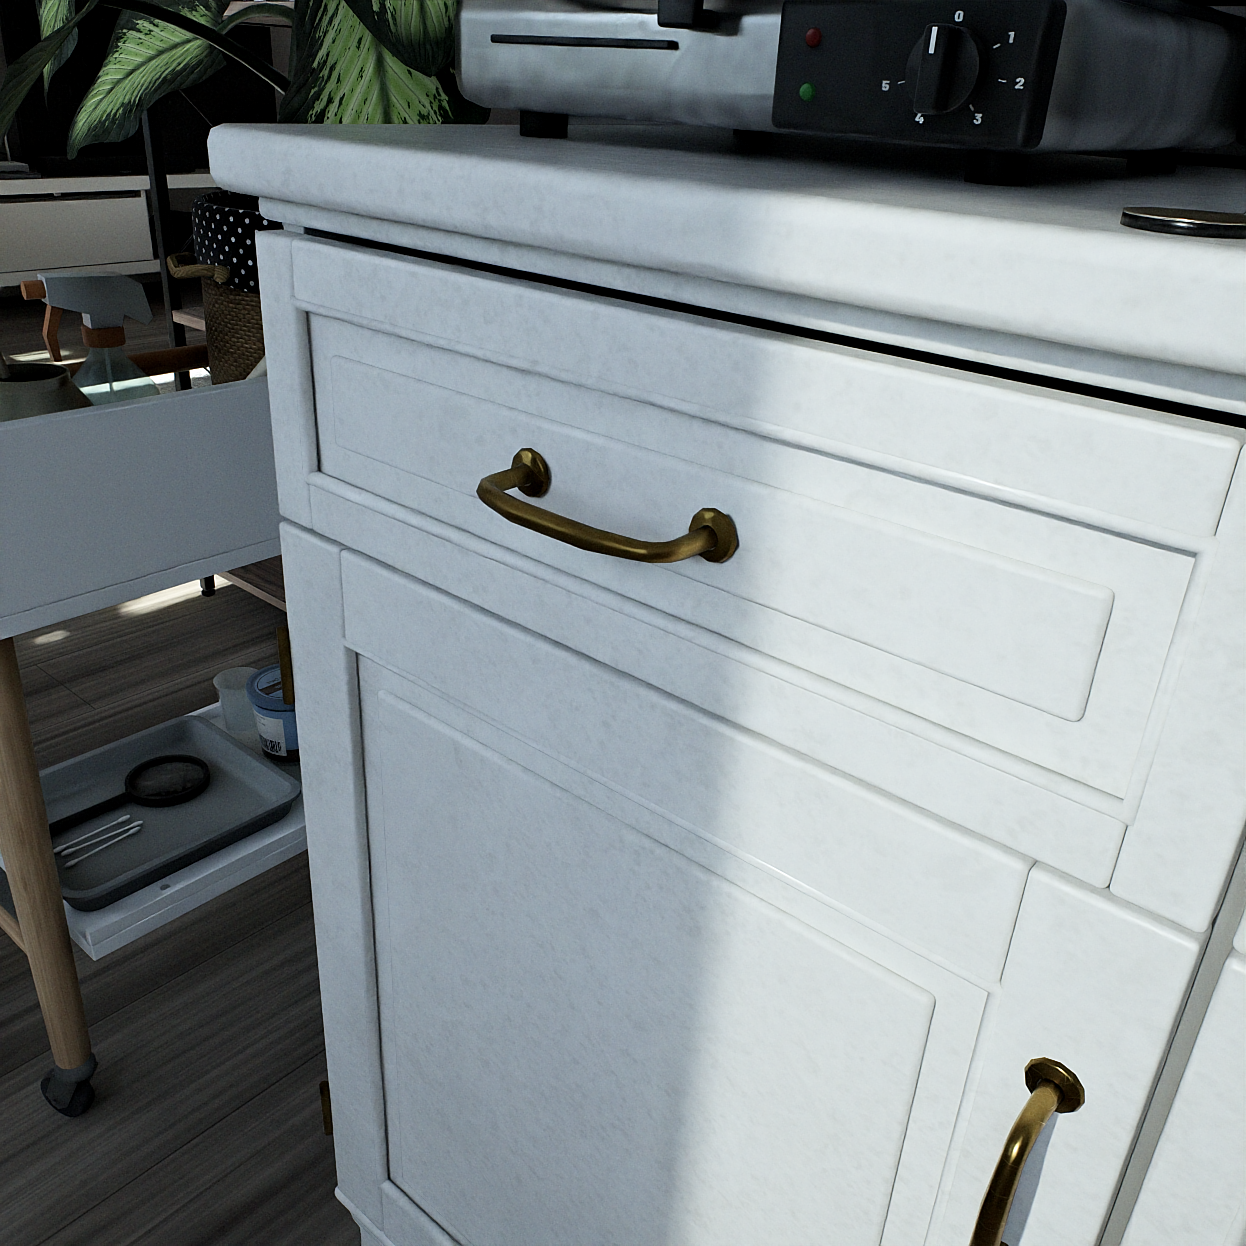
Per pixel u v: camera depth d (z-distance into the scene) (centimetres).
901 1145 46.1
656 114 48.4
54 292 92.5
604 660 48.2
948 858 39.6
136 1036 111.2
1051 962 38.1
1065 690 35.1
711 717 45.5
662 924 51.4
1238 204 39.6
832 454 38.6
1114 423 31.5
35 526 77.2
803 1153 49.8
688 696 45.5
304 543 61.0
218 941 123.7
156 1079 106.7
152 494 83.1
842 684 41.3
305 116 77.0
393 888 66.6
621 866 52.1
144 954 121.3
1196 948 34.7
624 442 44.3
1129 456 31.5
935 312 32.5
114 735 159.5
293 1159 99.7
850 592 39.2
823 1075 47.5
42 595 79.1
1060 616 34.5
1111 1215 42.1
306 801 70.0
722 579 42.8
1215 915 34.9
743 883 47.9
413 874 64.6
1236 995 34.2
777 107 42.8
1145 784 34.1
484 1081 66.6
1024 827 37.2
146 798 110.2
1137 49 40.5
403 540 55.0
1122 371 31.6
